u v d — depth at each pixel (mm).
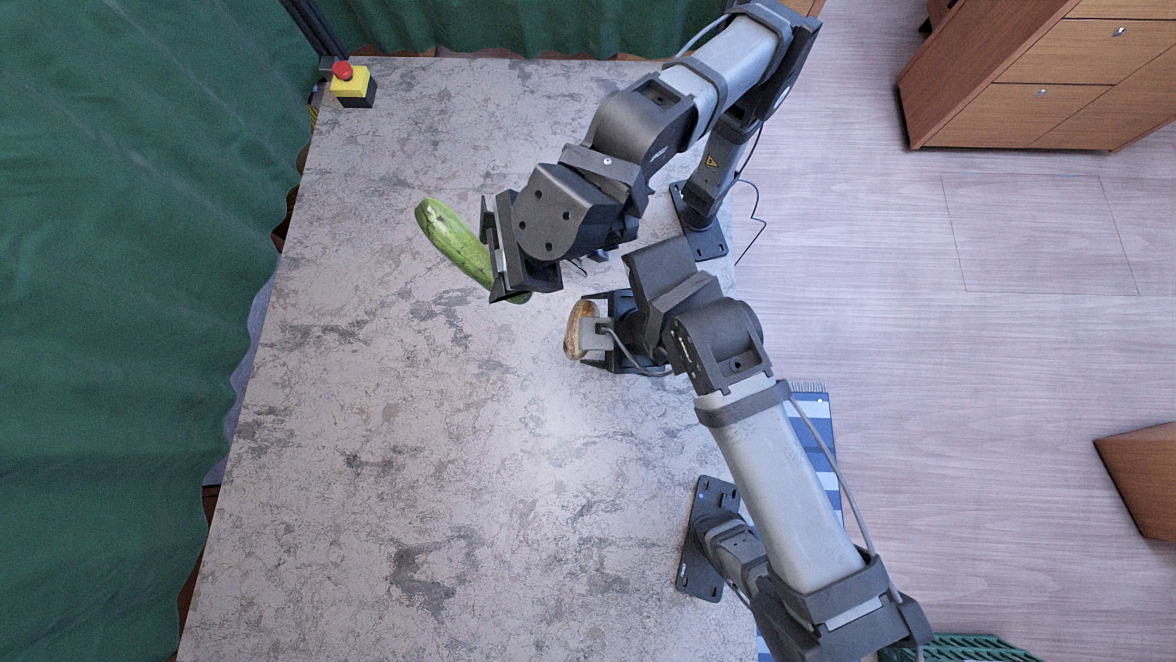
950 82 1654
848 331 1678
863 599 275
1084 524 1477
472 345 806
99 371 572
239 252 770
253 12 809
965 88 1584
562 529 716
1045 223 1799
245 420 772
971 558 1452
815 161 1896
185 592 880
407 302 831
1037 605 1411
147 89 622
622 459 746
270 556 709
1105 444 1508
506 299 518
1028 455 1542
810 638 280
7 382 482
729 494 718
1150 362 1630
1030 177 1861
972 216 1811
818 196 1847
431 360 799
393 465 747
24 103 484
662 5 867
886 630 273
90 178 547
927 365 1637
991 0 1486
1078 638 1384
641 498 728
